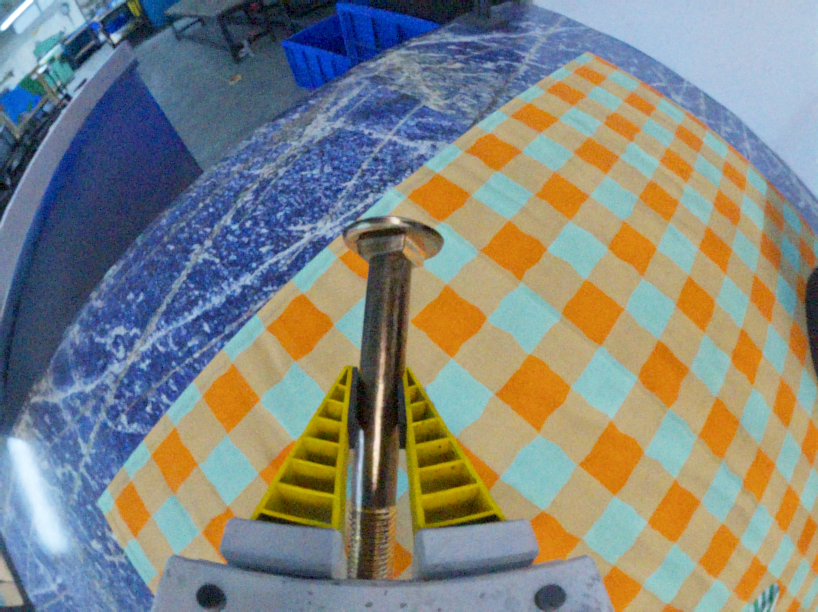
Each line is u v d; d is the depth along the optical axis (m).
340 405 0.116
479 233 0.281
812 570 0.100
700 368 0.222
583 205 0.286
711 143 0.318
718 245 0.262
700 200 0.283
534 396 0.230
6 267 0.286
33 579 0.151
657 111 0.340
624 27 0.397
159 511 0.210
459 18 0.428
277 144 0.347
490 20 0.421
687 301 0.244
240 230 0.305
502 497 0.206
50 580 0.159
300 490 0.081
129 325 0.278
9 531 0.175
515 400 0.230
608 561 0.178
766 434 0.188
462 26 0.434
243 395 0.245
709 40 0.289
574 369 0.234
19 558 0.160
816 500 0.140
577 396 0.227
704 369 0.221
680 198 0.285
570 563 0.055
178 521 0.207
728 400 0.208
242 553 0.059
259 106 1.674
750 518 0.162
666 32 0.343
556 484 0.206
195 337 0.267
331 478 0.091
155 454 0.229
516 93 0.354
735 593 0.134
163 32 2.947
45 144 0.344
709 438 0.200
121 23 3.273
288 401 0.242
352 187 0.311
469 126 0.333
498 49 0.399
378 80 0.379
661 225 0.274
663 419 0.212
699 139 0.320
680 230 0.271
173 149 0.828
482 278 0.266
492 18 0.424
